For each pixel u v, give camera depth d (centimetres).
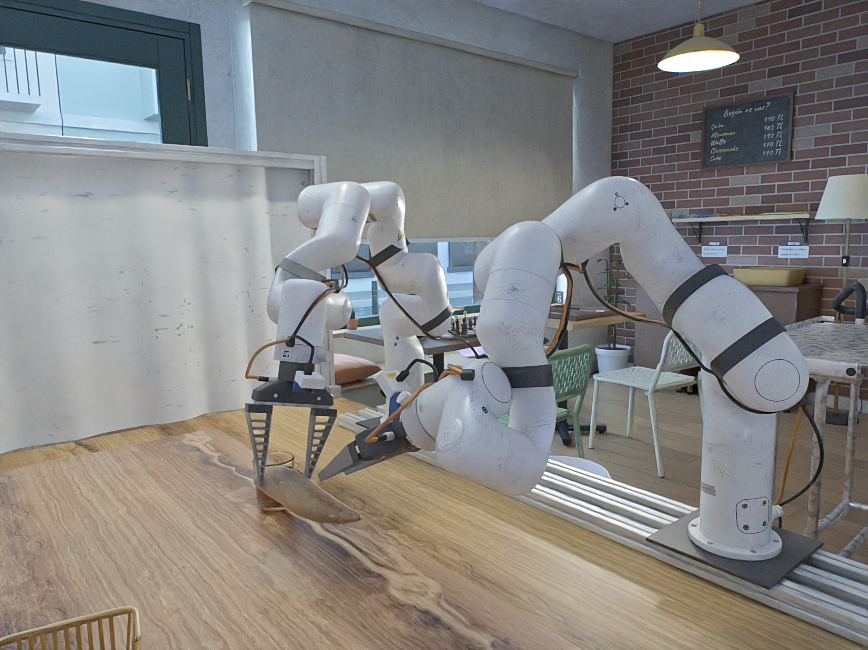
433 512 112.8
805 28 430.4
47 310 152.1
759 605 82.9
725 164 480.3
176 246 169.7
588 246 84.1
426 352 276.0
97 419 162.3
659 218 83.7
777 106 448.1
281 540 102.8
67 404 156.6
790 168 446.5
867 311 227.8
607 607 83.1
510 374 78.1
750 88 461.8
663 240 84.5
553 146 501.6
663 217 84.3
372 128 392.3
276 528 107.1
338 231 114.3
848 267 425.4
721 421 88.3
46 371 153.4
